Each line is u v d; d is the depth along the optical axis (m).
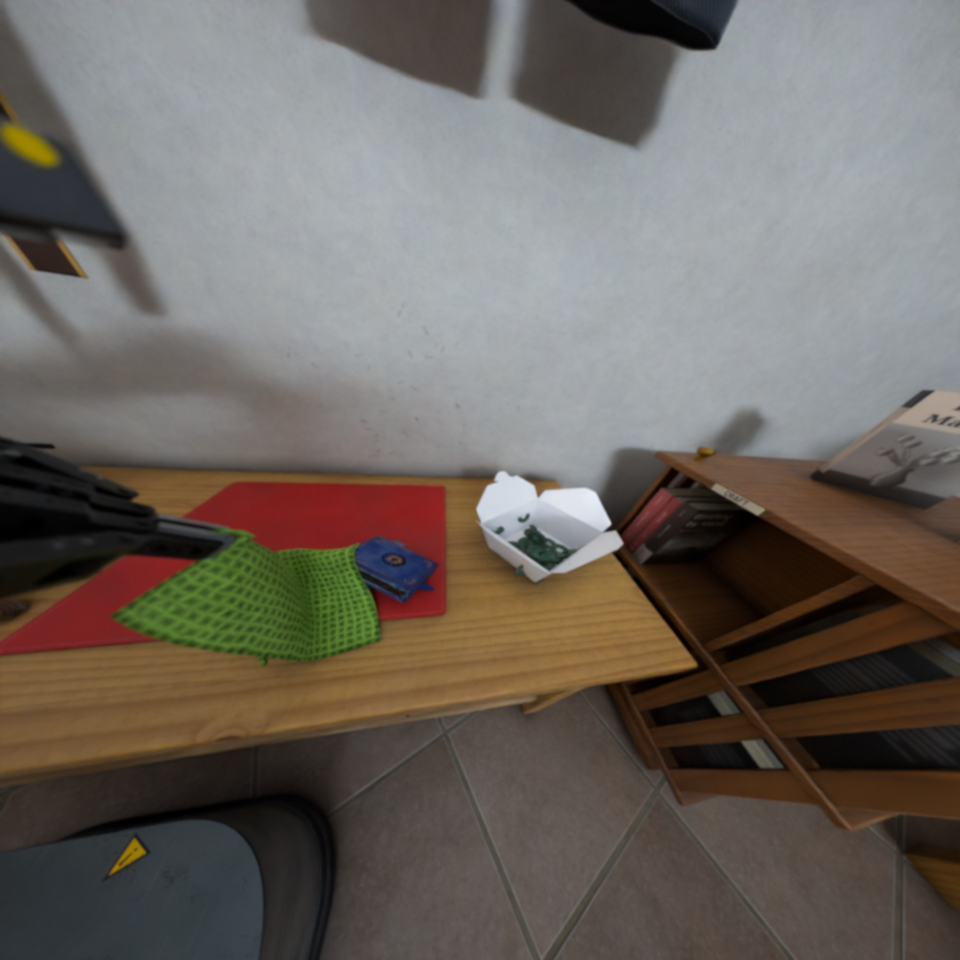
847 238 0.372
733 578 0.503
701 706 0.406
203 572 0.156
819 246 0.374
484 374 0.434
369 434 0.480
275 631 0.190
